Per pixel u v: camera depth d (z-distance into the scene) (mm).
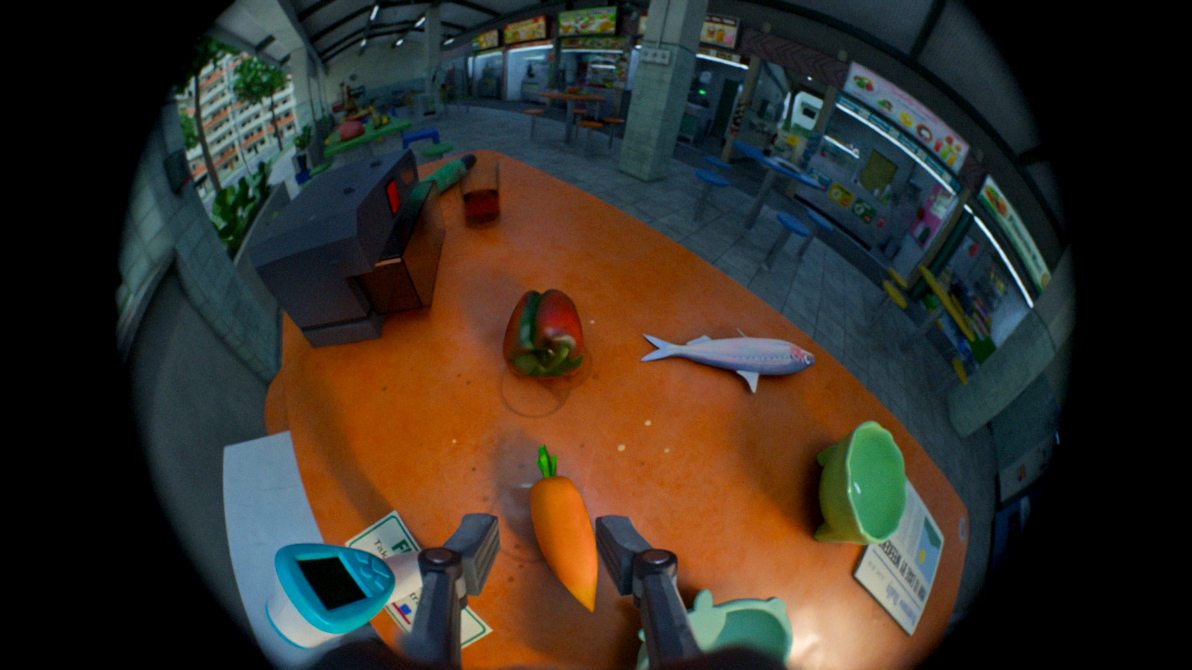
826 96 2350
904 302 1250
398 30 5072
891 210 2560
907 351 1536
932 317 1134
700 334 332
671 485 205
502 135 3654
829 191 3305
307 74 2004
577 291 355
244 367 513
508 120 4685
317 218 152
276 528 108
